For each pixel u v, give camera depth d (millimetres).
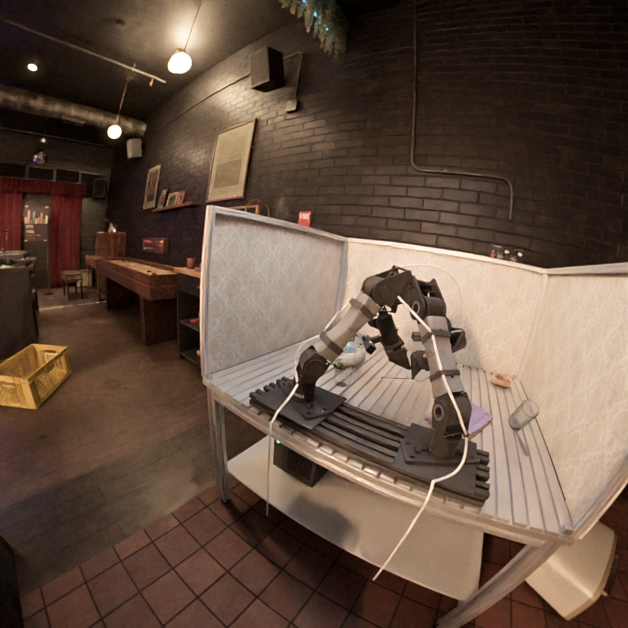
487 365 1106
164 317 2606
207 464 1171
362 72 1372
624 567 394
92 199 4621
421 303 592
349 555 757
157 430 1325
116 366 1921
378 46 1262
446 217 1280
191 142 2561
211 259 734
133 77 2196
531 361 908
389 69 1268
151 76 2164
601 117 657
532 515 317
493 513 346
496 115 996
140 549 605
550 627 322
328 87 1534
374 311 641
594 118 682
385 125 1374
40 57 1308
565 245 928
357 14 1248
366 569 690
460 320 1170
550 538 267
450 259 1165
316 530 700
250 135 1996
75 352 1940
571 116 755
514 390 899
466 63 996
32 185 3182
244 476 913
